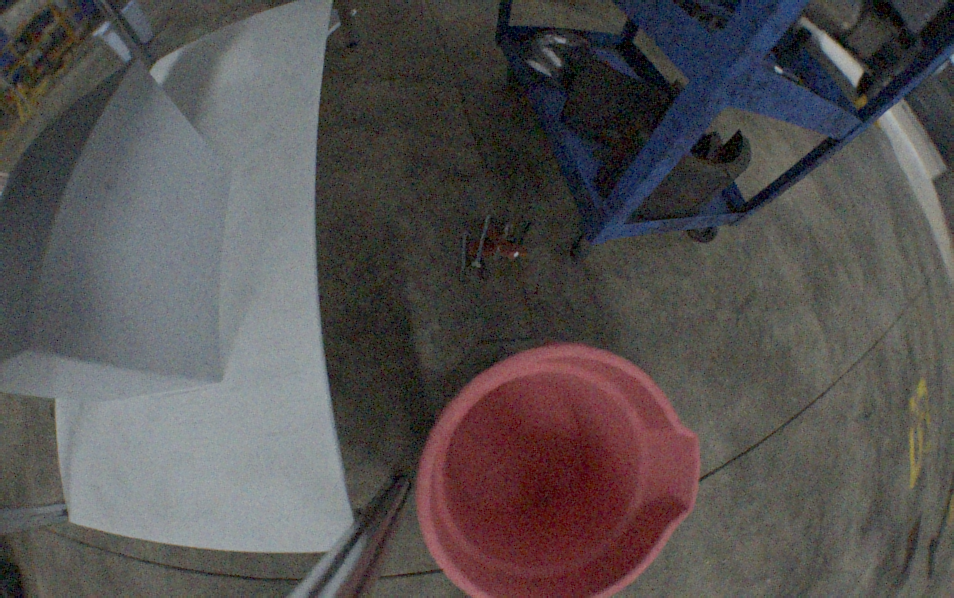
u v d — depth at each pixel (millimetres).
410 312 651
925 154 2490
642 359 646
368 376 612
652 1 233
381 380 611
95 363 170
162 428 342
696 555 518
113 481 302
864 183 1018
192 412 355
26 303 108
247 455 347
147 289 255
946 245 1213
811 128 259
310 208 449
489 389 396
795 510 537
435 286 669
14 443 411
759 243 762
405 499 479
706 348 659
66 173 143
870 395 638
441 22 975
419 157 761
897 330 734
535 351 335
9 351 96
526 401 606
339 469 353
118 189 208
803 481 561
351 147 765
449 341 639
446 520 344
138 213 243
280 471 346
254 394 370
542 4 1078
